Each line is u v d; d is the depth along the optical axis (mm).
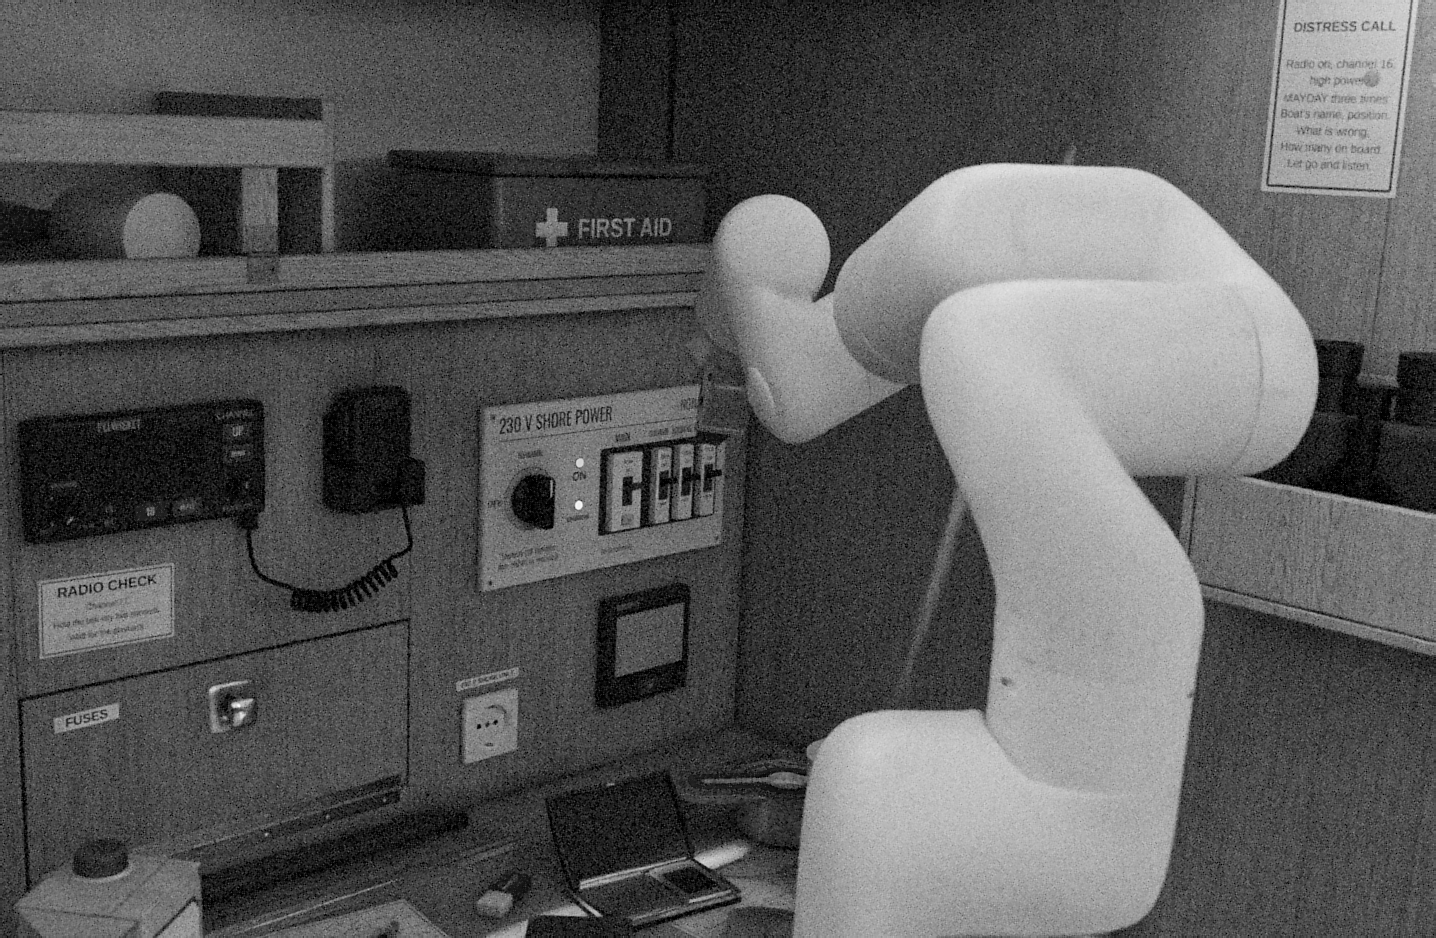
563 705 1609
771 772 1535
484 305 1418
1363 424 1201
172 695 1313
